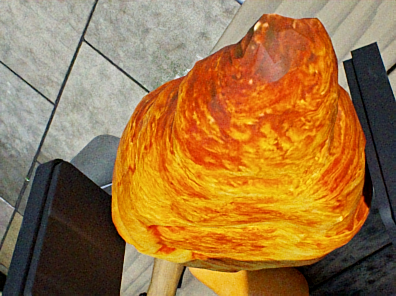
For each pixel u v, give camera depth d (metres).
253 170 0.072
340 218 0.087
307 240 0.103
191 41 1.414
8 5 1.658
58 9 1.569
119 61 1.581
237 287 0.429
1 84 1.921
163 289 0.506
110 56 1.586
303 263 0.126
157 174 0.088
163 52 1.482
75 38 1.607
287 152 0.070
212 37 1.375
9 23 1.706
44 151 2.049
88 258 0.121
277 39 0.062
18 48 1.758
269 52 0.062
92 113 1.781
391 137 0.079
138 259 0.571
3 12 1.688
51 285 0.107
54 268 0.110
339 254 0.425
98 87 1.692
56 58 1.701
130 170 0.102
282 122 0.067
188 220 0.096
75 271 0.116
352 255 0.418
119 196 0.111
